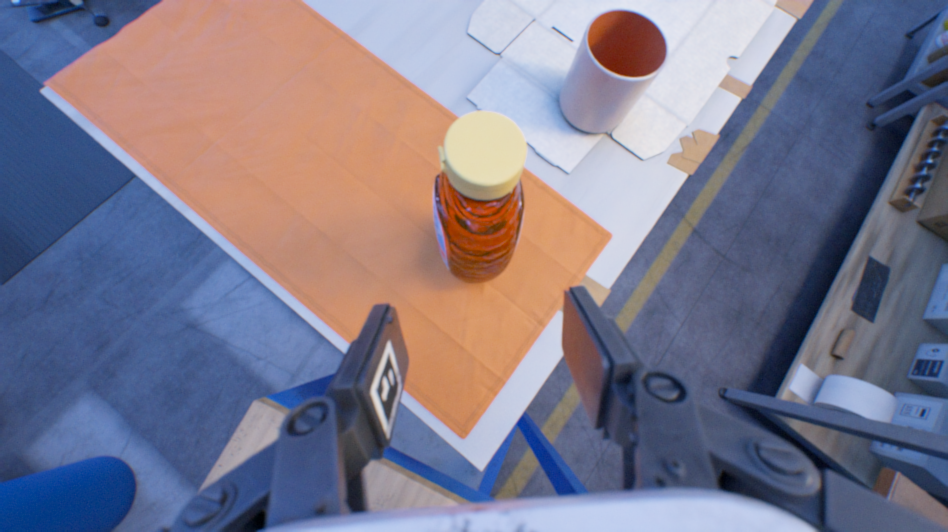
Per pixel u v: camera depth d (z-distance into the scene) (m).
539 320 0.296
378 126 0.326
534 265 0.307
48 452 0.982
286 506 0.054
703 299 1.239
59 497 0.801
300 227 0.299
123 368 1.046
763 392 1.178
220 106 0.319
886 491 0.612
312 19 0.349
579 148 0.335
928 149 1.200
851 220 1.363
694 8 0.389
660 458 0.056
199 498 0.061
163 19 0.333
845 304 1.082
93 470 0.906
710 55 0.375
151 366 1.053
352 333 0.282
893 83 1.546
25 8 1.303
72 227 1.129
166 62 0.325
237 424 1.035
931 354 1.027
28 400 1.008
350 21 0.353
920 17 1.656
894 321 1.081
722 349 1.202
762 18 0.393
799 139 1.435
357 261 0.295
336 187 0.310
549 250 0.311
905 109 1.348
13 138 1.179
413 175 0.318
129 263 1.118
